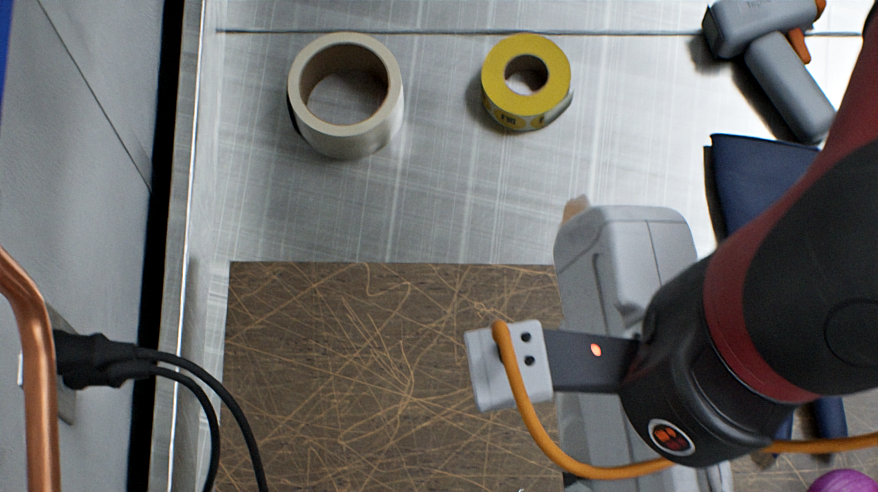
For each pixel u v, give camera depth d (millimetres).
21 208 824
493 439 1123
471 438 1124
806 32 1209
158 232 1177
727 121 1189
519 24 1218
